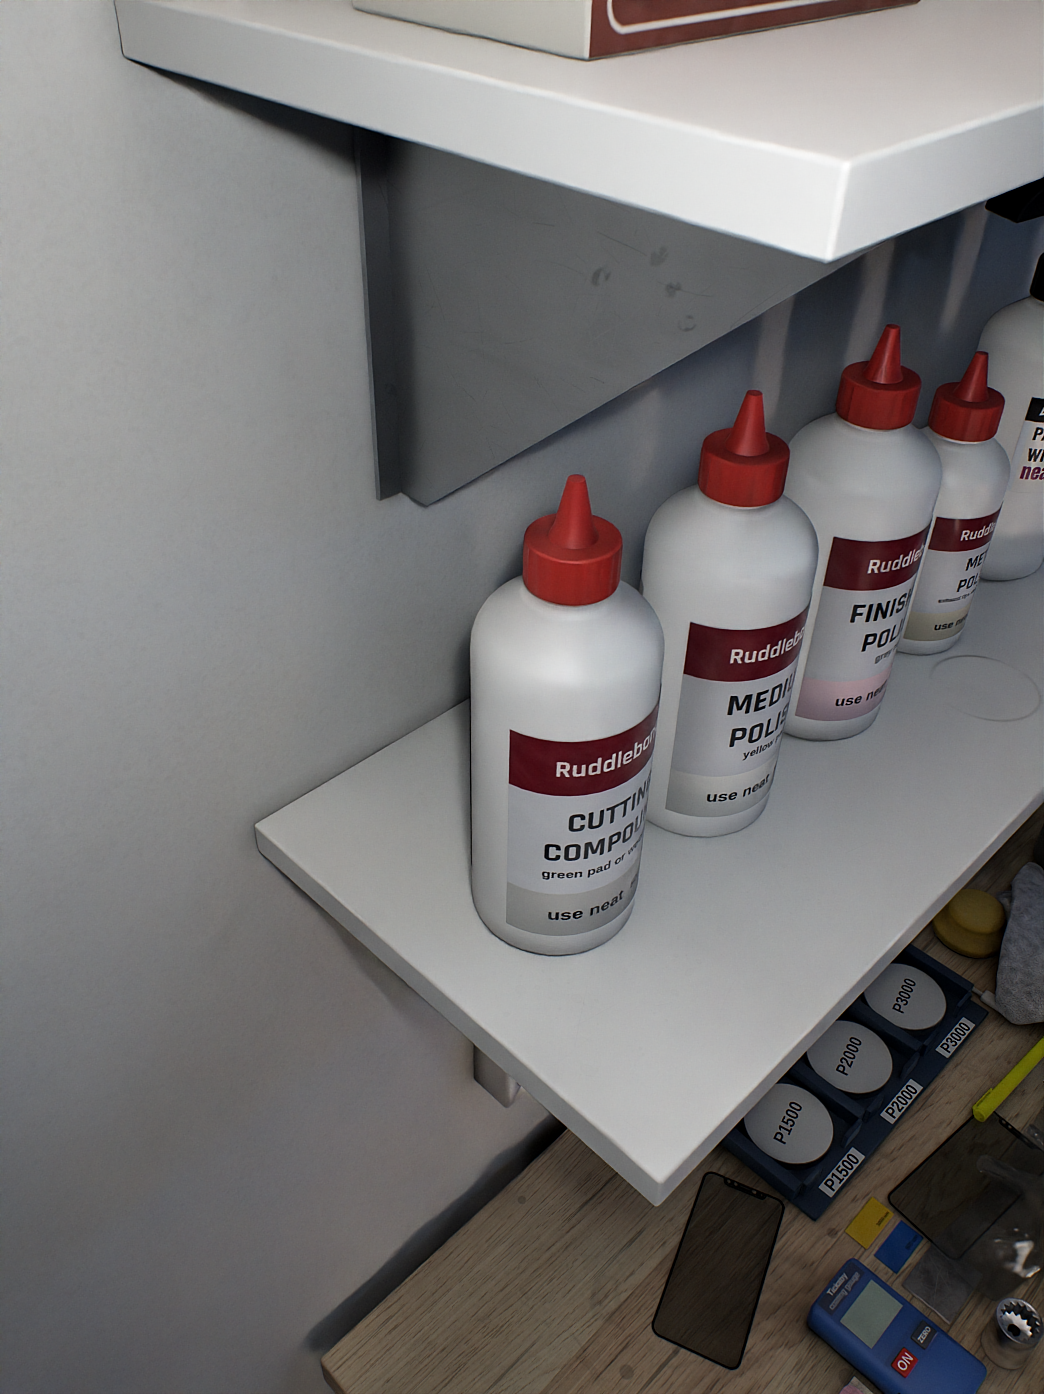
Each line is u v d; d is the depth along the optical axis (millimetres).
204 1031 600
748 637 474
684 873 532
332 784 574
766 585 461
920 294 791
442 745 598
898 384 509
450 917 509
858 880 530
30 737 441
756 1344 848
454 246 426
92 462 407
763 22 301
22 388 377
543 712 410
